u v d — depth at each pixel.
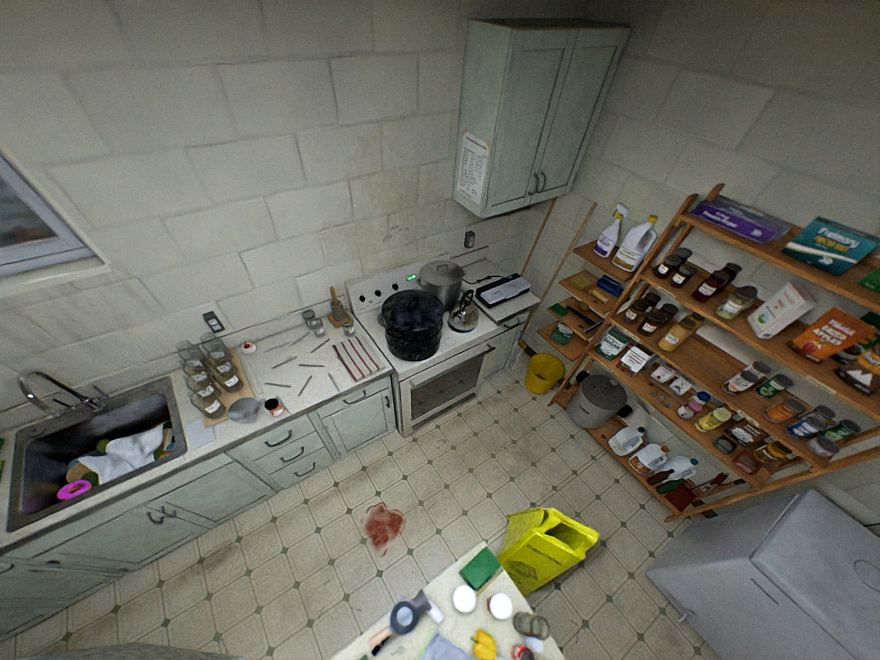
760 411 1.490
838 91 1.071
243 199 1.307
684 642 1.790
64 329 1.280
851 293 1.060
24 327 1.207
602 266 1.772
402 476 2.291
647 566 2.013
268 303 1.695
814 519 1.396
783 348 1.319
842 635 1.157
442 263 1.943
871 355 1.144
